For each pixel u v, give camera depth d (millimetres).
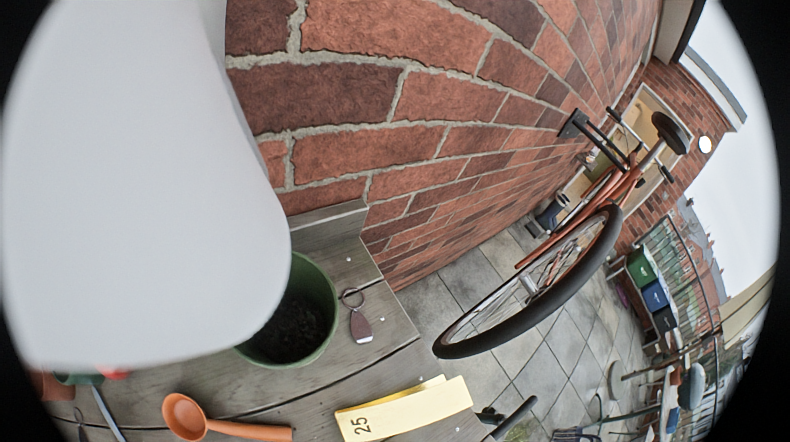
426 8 151
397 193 388
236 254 54
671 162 1138
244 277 61
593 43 298
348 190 312
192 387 151
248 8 93
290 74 152
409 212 475
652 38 490
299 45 136
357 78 186
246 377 191
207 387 161
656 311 1176
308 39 135
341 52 158
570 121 586
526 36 223
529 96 355
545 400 876
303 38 133
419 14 155
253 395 179
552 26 219
